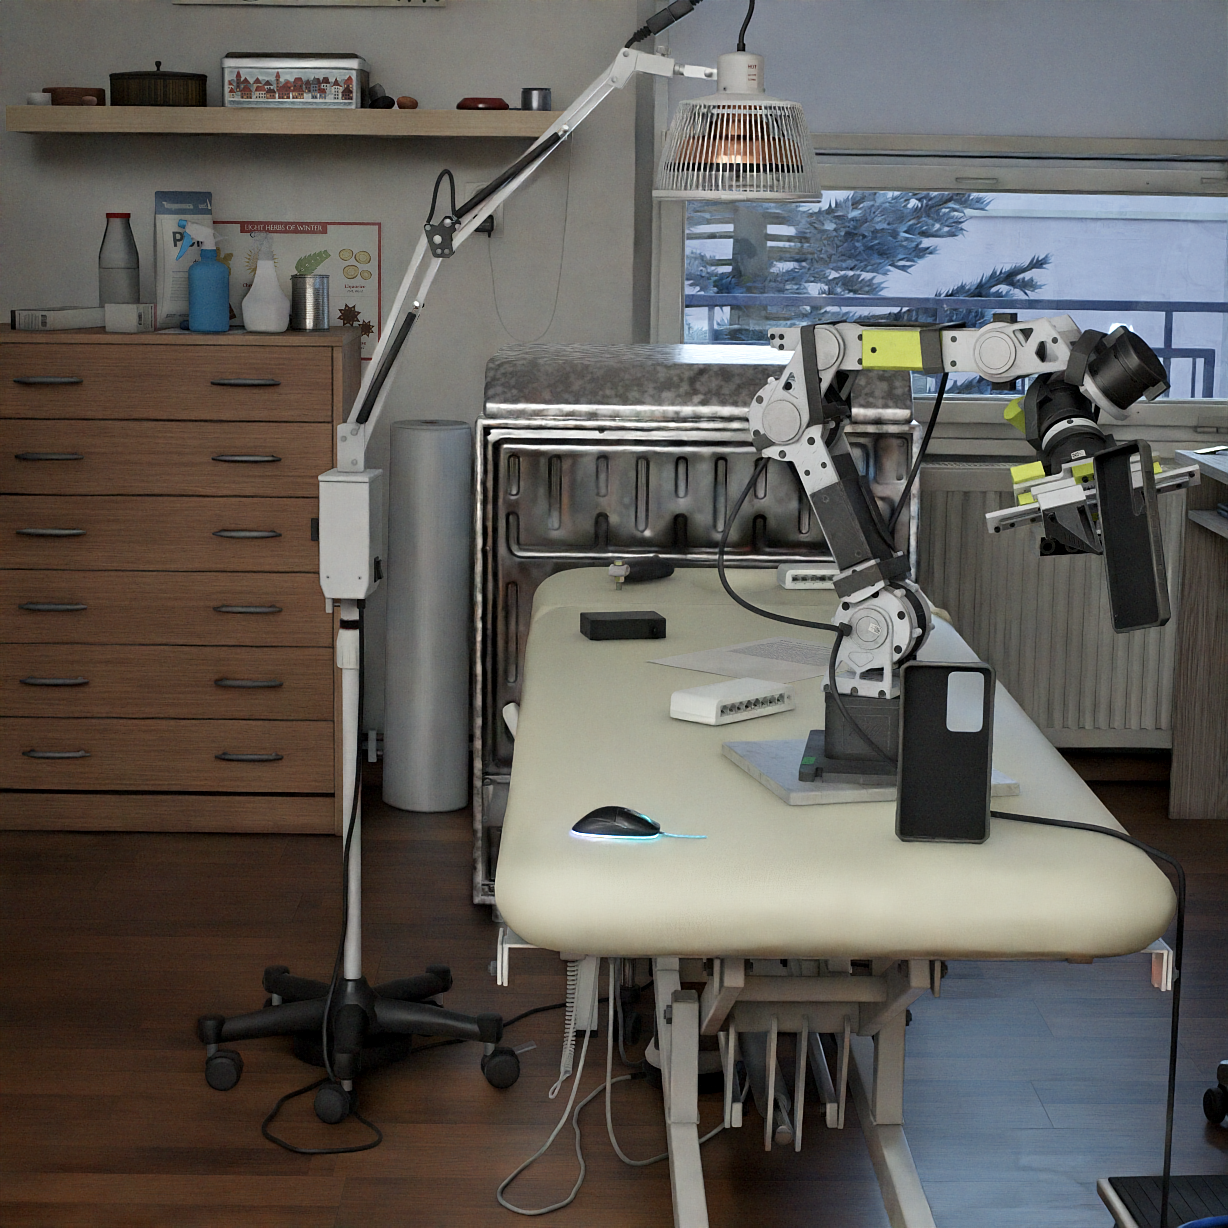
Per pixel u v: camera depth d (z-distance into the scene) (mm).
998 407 5385
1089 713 5399
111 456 4851
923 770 2336
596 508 4273
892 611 2545
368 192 5228
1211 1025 3892
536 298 5266
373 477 3480
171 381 4829
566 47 5185
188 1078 3599
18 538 4874
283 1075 3618
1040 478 2391
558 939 2246
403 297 3454
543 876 2260
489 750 4357
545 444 4258
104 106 4939
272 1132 3396
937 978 2385
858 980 2568
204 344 5215
